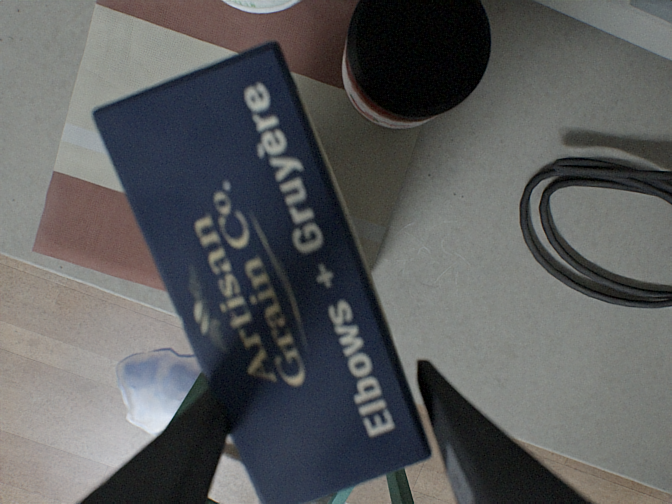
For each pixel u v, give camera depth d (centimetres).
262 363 12.5
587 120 33.1
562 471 136.4
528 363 35.1
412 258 33.9
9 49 31.3
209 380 12.5
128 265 33.0
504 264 34.1
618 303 34.1
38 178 32.3
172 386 129.6
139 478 9.2
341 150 32.5
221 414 12.3
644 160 33.5
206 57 31.5
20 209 32.6
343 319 12.3
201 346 12.4
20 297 125.4
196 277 12.2
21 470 131.2
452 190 33.3
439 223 33.6
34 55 31.4
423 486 135.6
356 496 135.4
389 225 33.5
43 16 31.1
